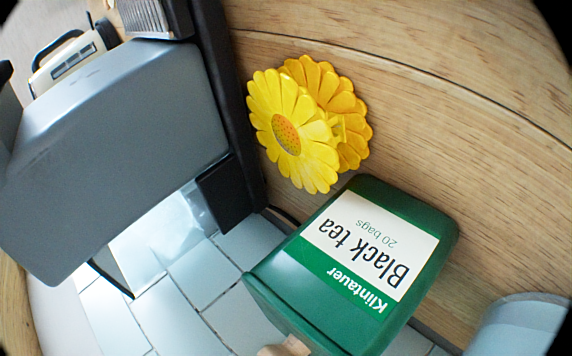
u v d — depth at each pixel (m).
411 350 0.235
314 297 0.129
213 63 0.193
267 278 0.141
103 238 0.192
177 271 0.343
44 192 0.140
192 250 0.363
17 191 0.124
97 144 0.158
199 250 0.362
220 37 0.184
